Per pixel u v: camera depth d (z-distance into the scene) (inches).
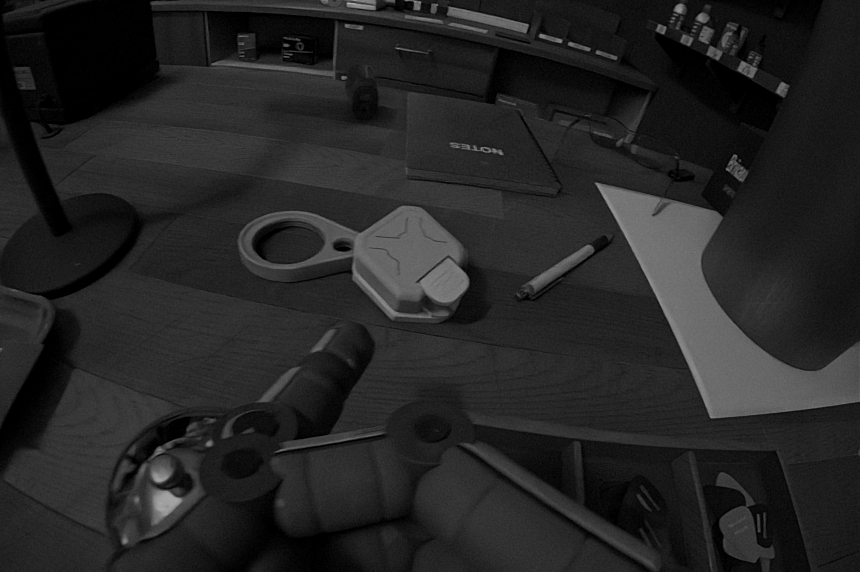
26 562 3.24
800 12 26.06
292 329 8.04
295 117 15.80
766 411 8.46
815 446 7.72
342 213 11.35
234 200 10.88
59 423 5.10
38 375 5.55
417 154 14.00
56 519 3.95
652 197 16.54
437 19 56.69
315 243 10.17
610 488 6.34
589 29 60.87
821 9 7.03
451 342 8.63
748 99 34.46
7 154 10.43
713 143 40.40
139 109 14.51
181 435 4.25
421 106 17.84
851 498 6.49
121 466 3.85
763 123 32.19
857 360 10.78
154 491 3.55
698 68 43.92
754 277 9.92
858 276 7.14
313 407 3.52
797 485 6.82
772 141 9.28
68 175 10.26
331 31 65.31
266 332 7.83
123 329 6.95
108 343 6.61
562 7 60.24
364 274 8.44
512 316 9.56
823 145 7.10
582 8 59.94
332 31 65.32
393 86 57.85
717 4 39.36
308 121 15.68
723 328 10.70
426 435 2.60
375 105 16.27
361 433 2.64
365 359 4.84
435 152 14.39
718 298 11.49
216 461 2.17
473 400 7.63
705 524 5.38
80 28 11.57
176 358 6.85
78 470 4.68
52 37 10.34
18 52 10.10
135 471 3.72
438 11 58.98
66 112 12.34
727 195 16.53
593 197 15.22
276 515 2.11
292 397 3.46
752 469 6.92
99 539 4.05
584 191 15.44
